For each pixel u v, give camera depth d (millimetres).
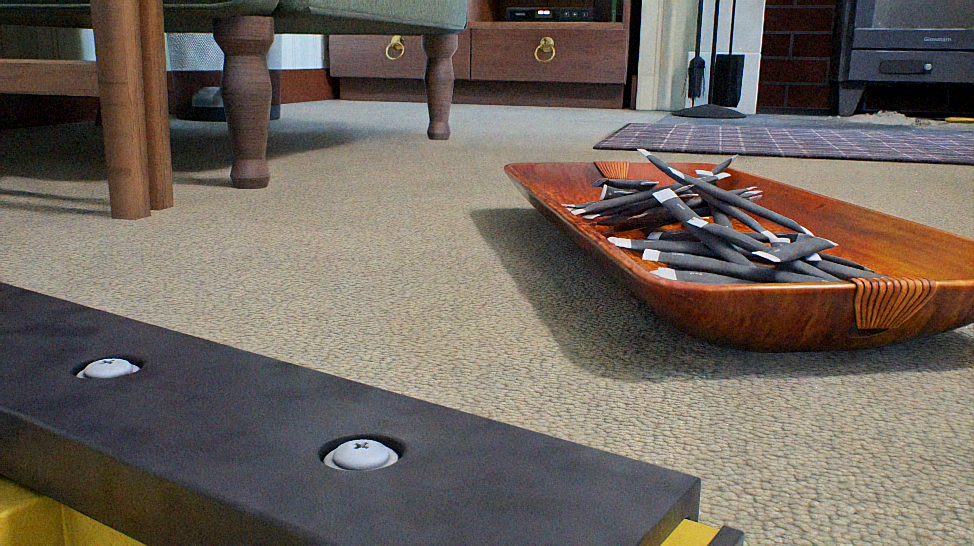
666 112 2388
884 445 327
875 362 417
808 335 404
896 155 1318
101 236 670
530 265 600
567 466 180
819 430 339
